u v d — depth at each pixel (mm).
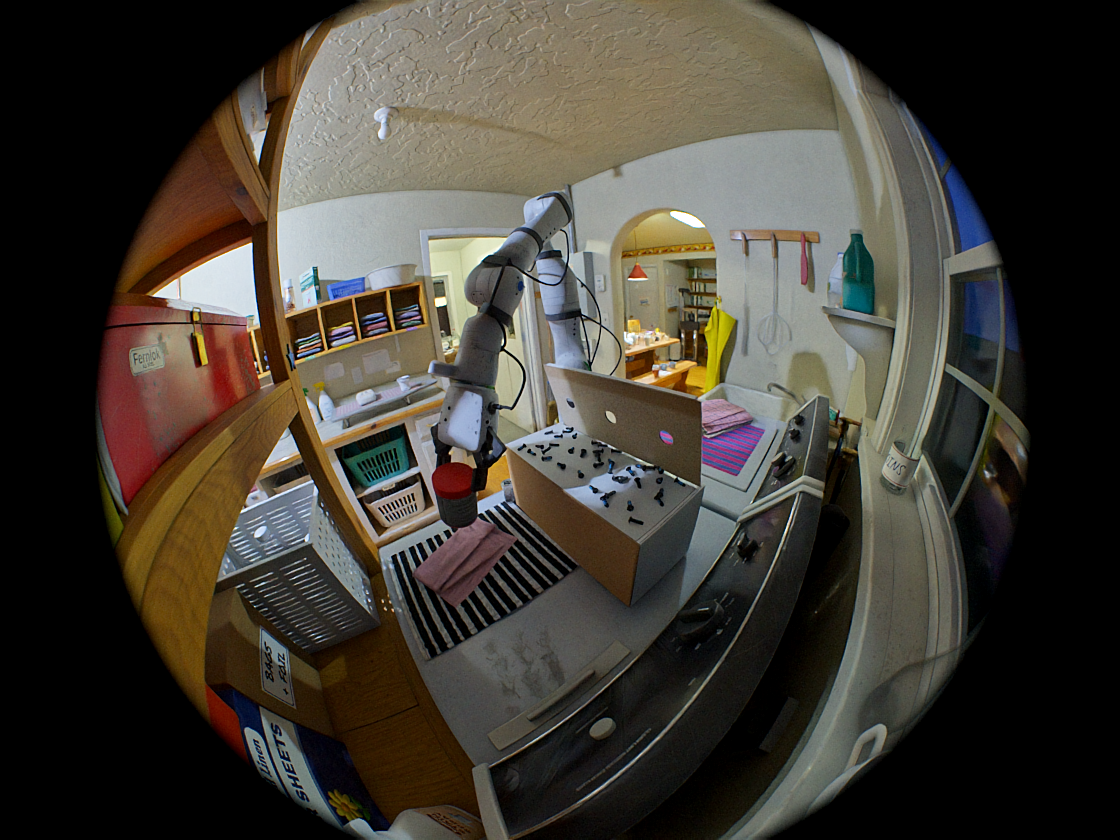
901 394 315
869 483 325
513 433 3150
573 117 906
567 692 263
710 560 466
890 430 352
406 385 1548
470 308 4108
